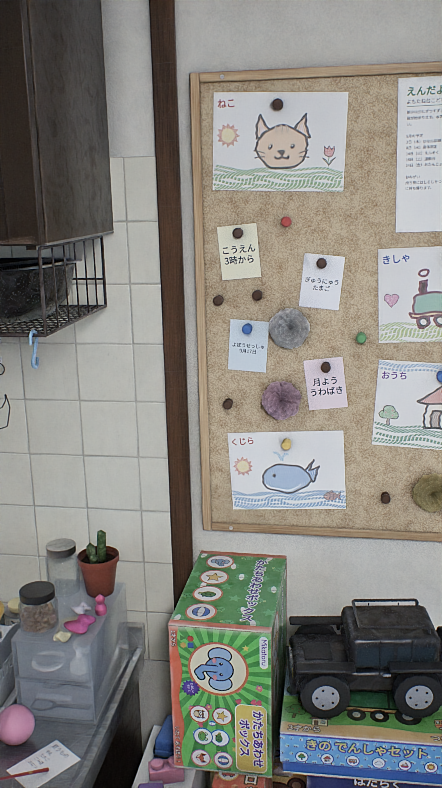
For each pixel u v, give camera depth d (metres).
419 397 1.475
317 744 1.276
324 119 1.375
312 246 1.436
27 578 1.730
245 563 1.525
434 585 1.581
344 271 1.438
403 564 1.580
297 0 1.345
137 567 1.679
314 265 1.443
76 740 1.427
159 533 1.650
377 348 1.465
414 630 1.322
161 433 1.591
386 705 1.339
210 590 1.425
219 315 1.497
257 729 1.341
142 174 1.463
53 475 1.655
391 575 1.591
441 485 1.491
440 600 1.587
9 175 1.127
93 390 1.591
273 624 1.324
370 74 1.341
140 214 1.483
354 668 1.290
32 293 1.277
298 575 1.624
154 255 1.499
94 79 1.367
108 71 1.425
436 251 1.402
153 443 1.599
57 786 1.317
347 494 1.548
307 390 1.506
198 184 1.434
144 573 1.683
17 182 1.128
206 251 1.469
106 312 1.544
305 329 1.460
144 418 1.588
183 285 1.496
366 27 1.339
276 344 1.483
